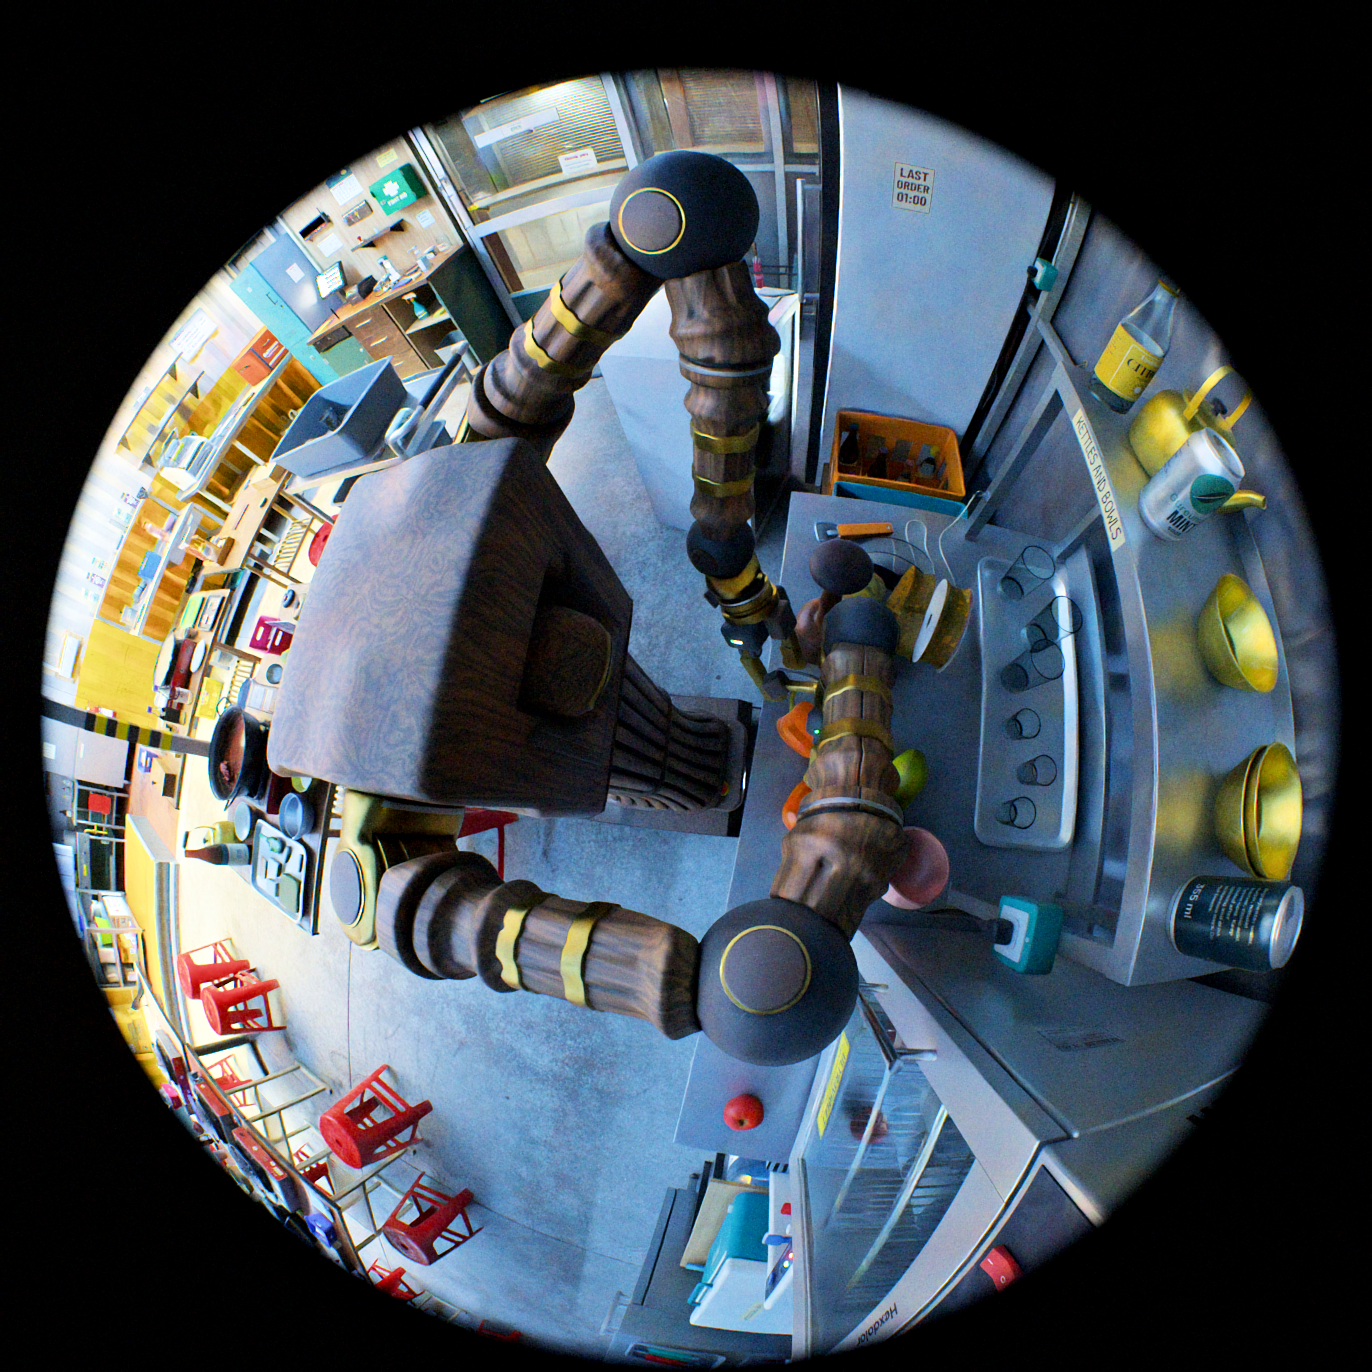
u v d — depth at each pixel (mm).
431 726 256
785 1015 166
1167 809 222
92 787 2043
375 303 1528
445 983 1503
